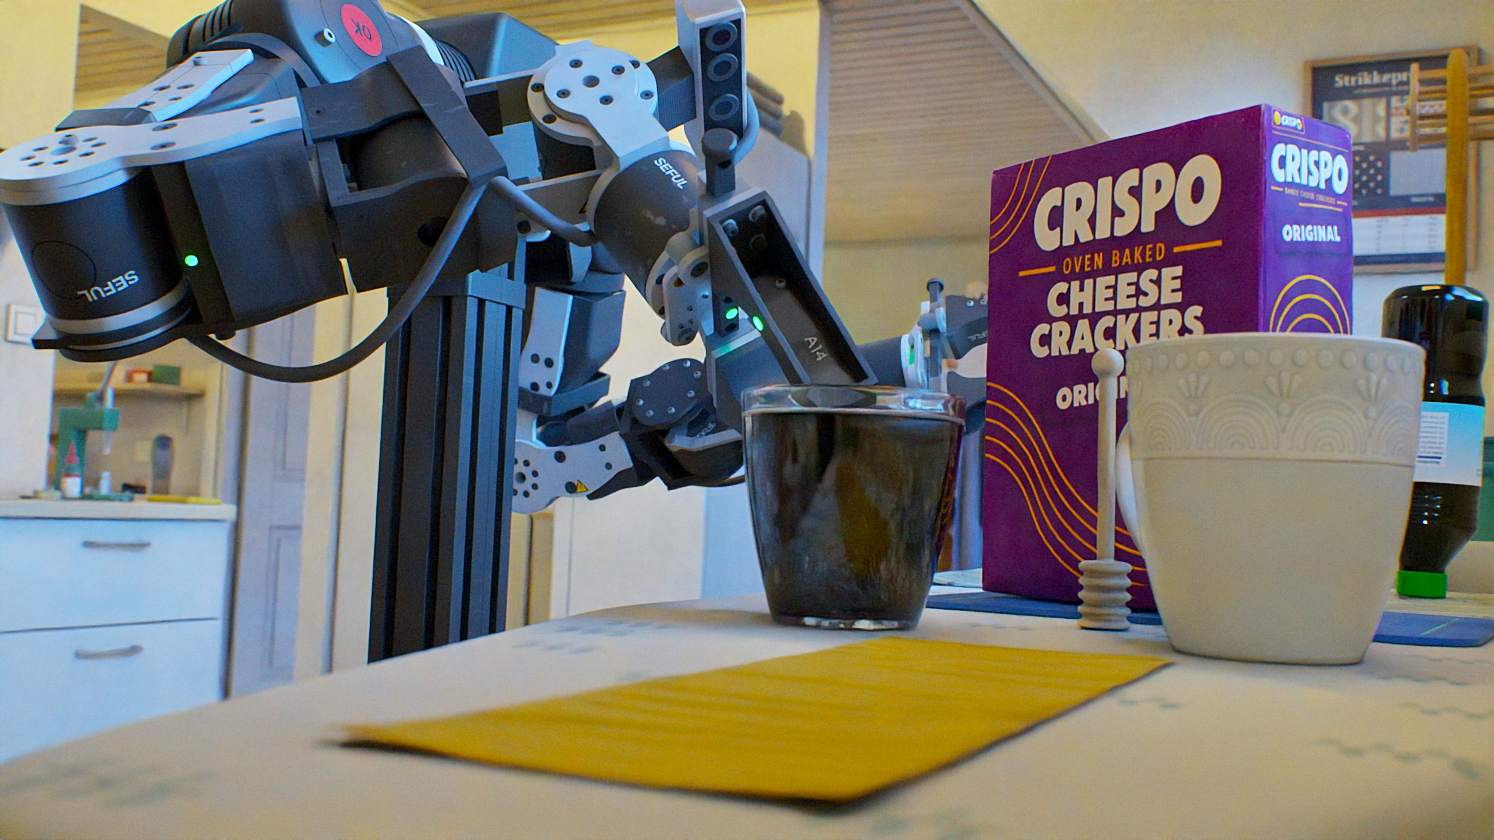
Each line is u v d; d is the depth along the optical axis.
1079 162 0.667
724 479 1.078
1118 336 0.638
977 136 5.877
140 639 2.901
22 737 2.662
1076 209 0.666
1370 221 2.708
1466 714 0.340
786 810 0.201
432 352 0.887
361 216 0.593
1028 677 0.376
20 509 2.640
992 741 0.270
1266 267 0.581
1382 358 0.439
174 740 0.236
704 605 0.607
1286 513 0.437
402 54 0.625
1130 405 0.483
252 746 0.234
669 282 0.580
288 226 0.593
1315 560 0.438
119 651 2.808
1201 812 0.211
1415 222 2.674
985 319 1.015
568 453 1.078
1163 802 0.218
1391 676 0.424
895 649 0.437
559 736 0.252
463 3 4.544
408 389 0.892
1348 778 0.245
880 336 8.186
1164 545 0.464
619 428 1.064
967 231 7.844
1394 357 0.441
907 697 0.325
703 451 1.061
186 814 0.184
